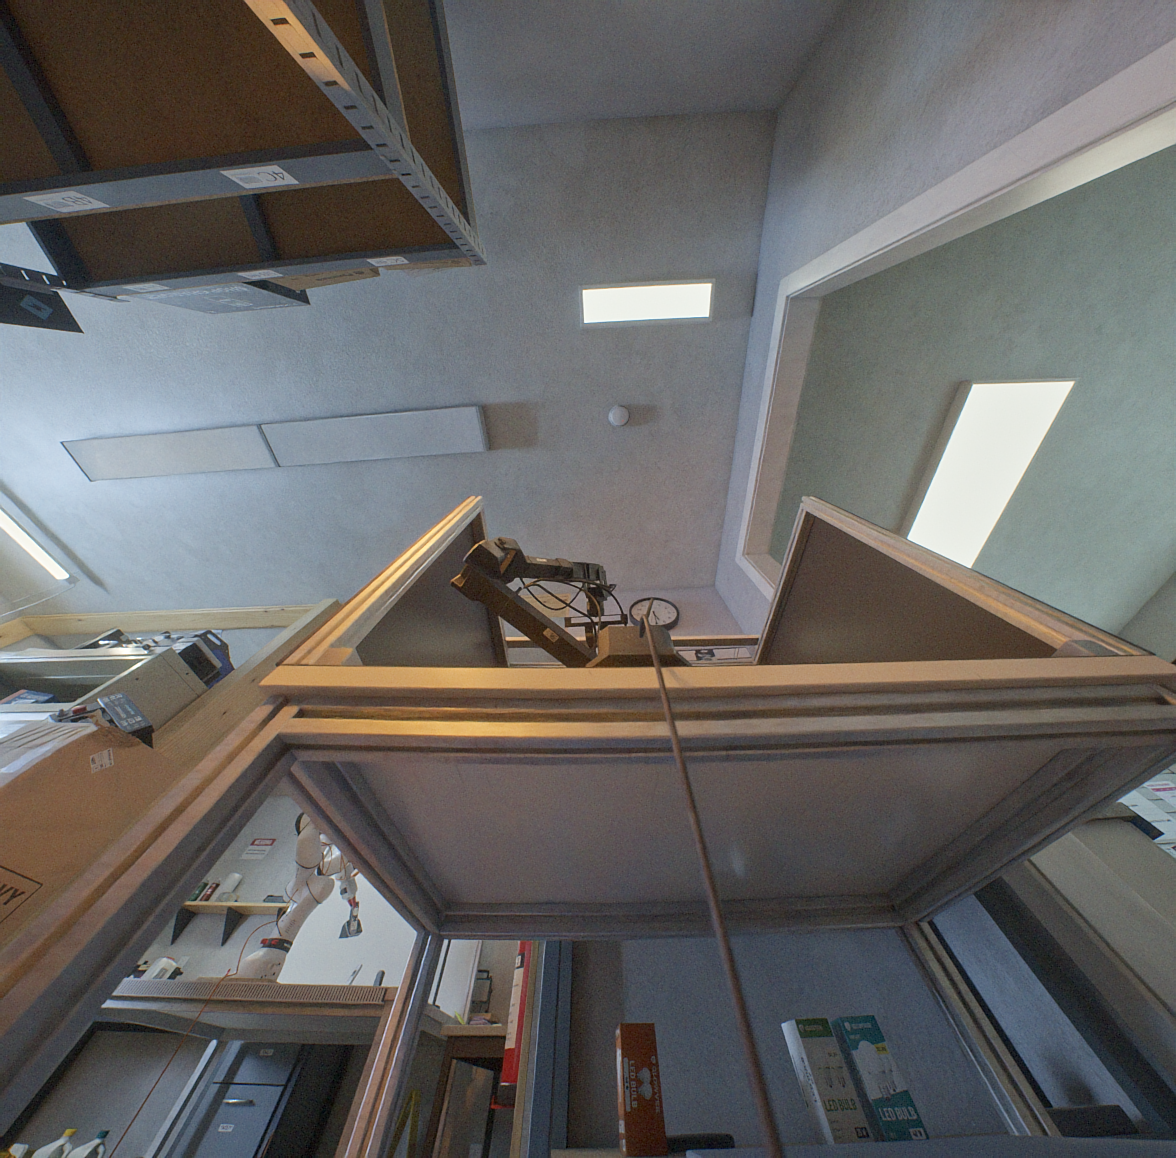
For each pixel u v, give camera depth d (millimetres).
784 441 1454
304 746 263
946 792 374
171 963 2118
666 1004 684
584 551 2094
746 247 1376
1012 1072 382
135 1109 1888
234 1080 1665
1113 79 416
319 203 839
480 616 883
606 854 442
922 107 677
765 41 934
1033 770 355
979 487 1839
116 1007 1190
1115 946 464
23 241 1327
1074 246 1358
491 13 830
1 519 1854
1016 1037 583
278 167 510
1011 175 531
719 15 862
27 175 538
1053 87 482
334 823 331
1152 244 1350
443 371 1603
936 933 738
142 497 1895
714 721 260
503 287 1443
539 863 457
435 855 445
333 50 363
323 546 2065
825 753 263
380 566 2138
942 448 1737
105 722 942
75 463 1792
